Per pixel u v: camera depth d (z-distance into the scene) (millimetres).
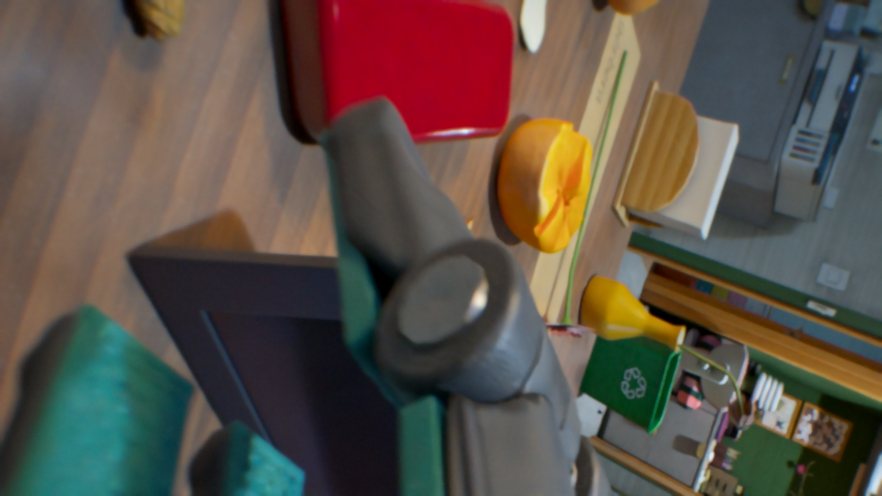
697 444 3336
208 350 230
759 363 3549
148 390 84
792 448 3546
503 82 326
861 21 1763
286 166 251
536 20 381
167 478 81
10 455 64
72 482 66
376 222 58
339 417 252
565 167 406
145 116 196
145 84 192
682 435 3377
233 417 257
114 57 182
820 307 2139
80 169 184
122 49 183
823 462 3465
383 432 256
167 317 220
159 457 81
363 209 60
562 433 55
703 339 3322
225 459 98
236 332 224
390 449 264
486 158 389
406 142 74
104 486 71
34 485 62
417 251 54
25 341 185
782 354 3114
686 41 690
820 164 1715
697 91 1850
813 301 2137
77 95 177
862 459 3378
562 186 413
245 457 101
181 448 87
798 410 3552
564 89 456
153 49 191
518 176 387
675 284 3407
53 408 68
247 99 226
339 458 273
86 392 74
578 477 68
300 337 222
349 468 278
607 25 487
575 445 58
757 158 1754
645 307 3429
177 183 212
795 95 1717
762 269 2181
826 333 4504
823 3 1707
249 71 223
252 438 105
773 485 3573
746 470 3649
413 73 260
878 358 4334
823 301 2096
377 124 71
